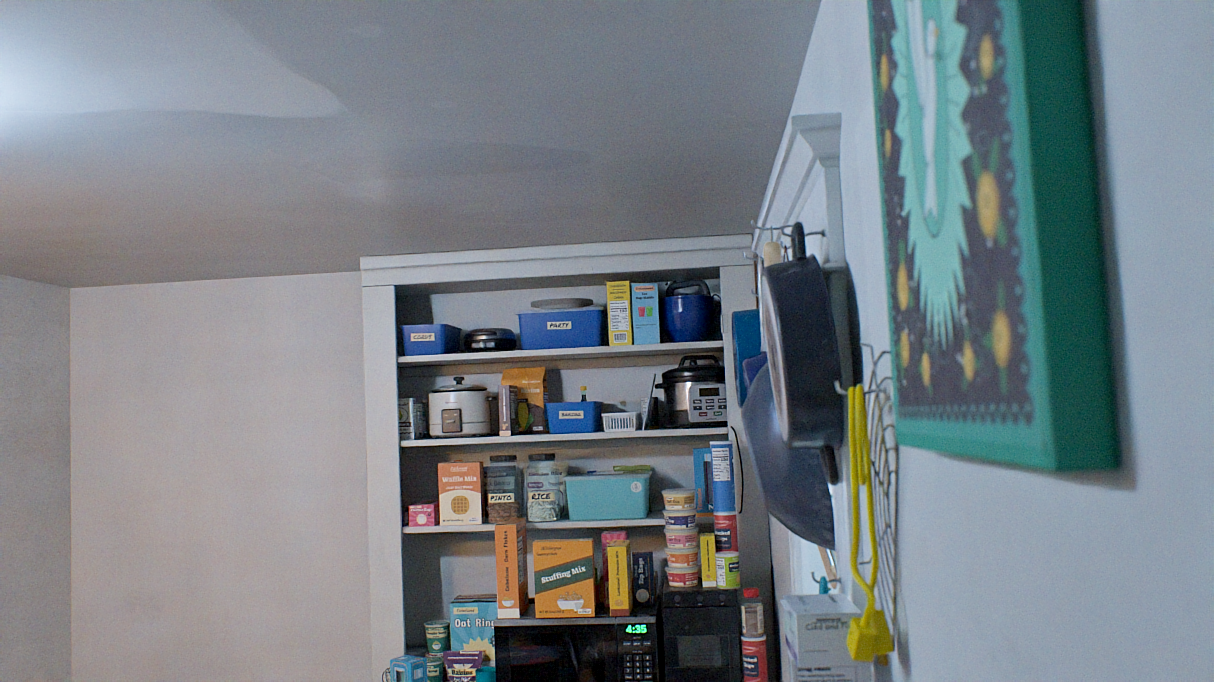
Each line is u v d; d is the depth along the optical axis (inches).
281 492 154.08
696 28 62.71
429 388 152.96
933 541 37.10
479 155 89.57
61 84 65.33
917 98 30.17
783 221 74.95
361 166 91.23
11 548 143.33
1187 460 17.26
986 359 24.35
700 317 138.94
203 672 153.27
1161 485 18.30
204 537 154.78
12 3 52.97
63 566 154.74
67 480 156.81
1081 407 20.10
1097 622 21.67
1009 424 22.78
